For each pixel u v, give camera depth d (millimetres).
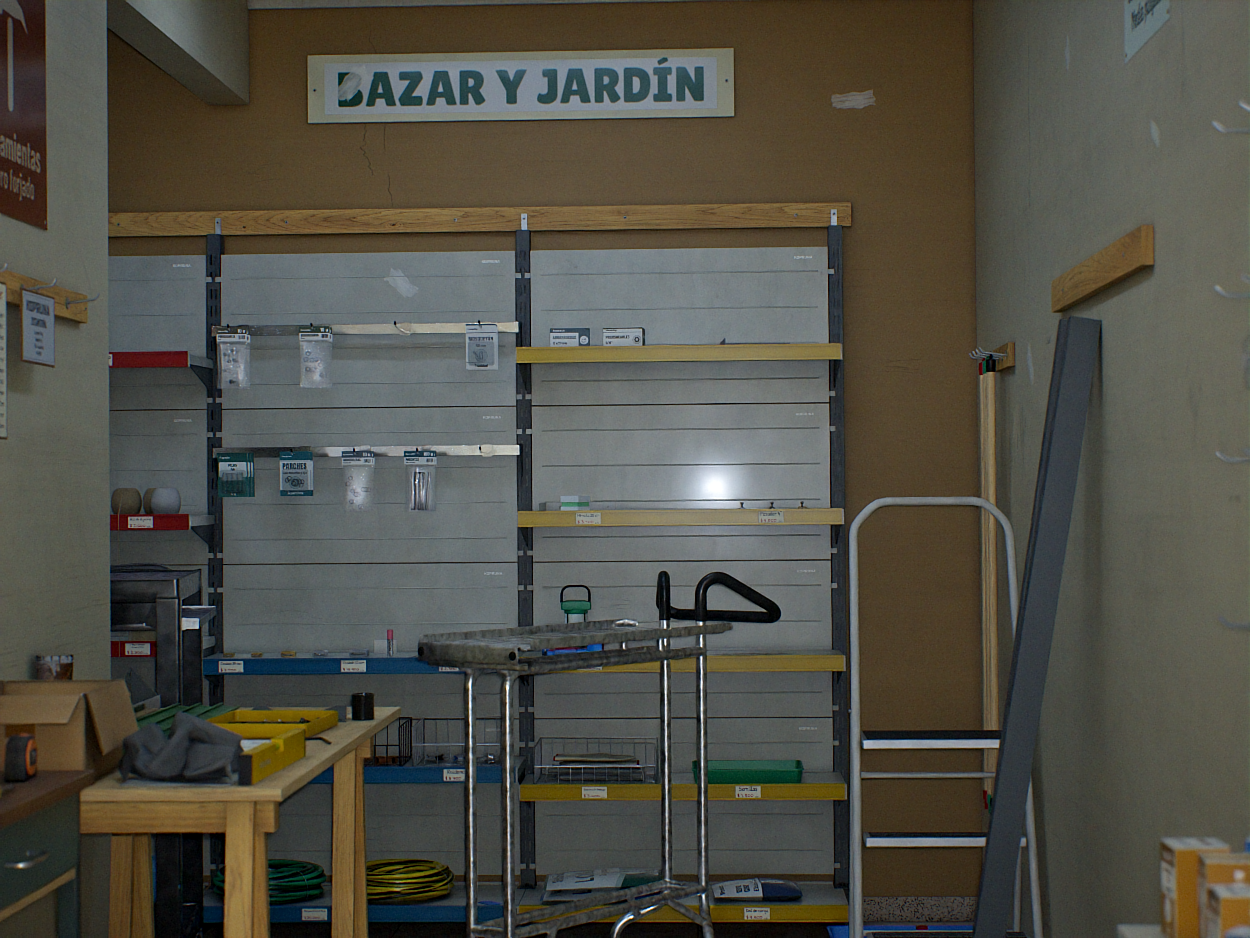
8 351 4266
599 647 6122
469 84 6487
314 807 6405
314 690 6409
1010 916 5811
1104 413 4351
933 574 6426
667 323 6379
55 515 4562
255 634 6418
